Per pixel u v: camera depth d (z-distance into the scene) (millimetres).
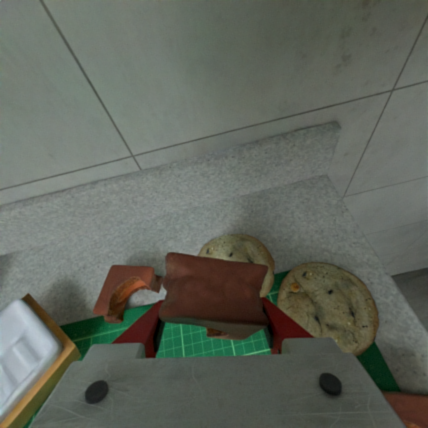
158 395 70
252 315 120
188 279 123
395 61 247
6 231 314
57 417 65
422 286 1051
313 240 294
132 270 273
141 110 237
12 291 319
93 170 285
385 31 222
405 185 445
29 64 191
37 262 338
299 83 246
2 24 170
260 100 253
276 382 74
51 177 281
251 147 286
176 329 260
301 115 278
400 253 773
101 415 66
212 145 288
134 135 258
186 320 120
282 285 254
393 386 209
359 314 224
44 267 332
